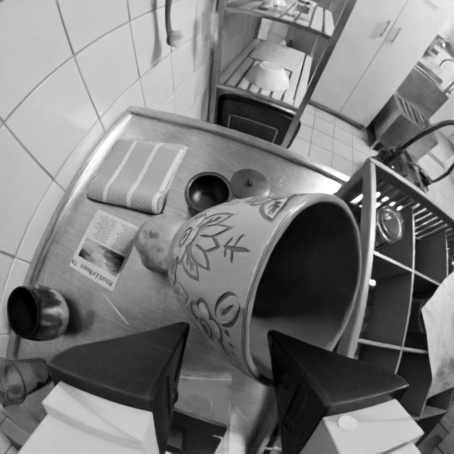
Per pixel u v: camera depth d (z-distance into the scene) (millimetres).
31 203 256
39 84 174
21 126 180
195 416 238
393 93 1336
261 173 389
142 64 372
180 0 321
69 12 132
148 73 413
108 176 344
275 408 250
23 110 170
